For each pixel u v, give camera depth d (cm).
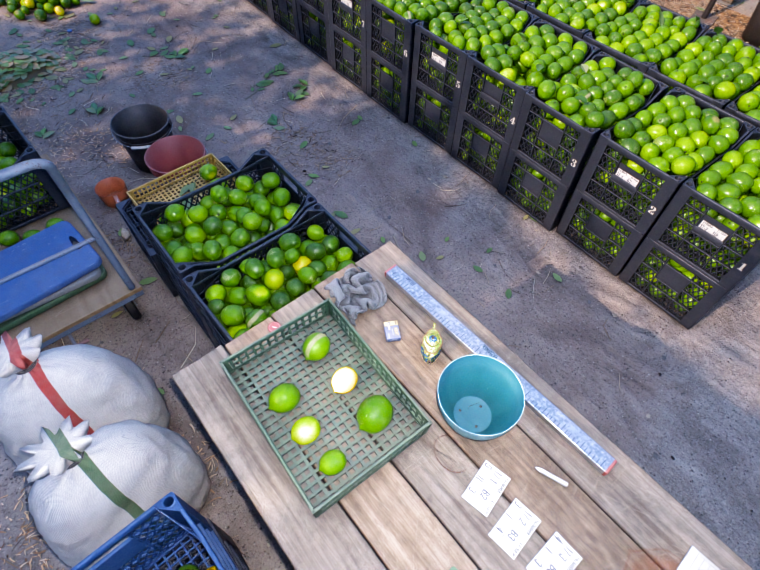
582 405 199.4
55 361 143.7
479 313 223.4
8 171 131.7
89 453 128.9
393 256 141.4
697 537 101.6
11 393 138.6
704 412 199.1
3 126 215.7
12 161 211.0
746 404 201.4
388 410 107.9
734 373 209.3
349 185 269.0
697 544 100.9
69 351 148.4
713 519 176.8
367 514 102.4
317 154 282.7
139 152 256.7
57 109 299.1
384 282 136.0
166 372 203.7
